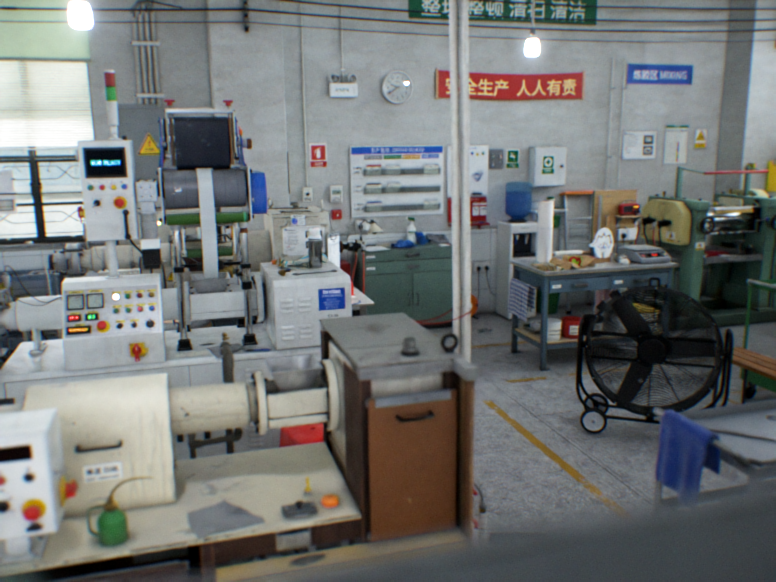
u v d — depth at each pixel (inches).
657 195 283.29
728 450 82.10
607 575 15.77
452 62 102.79
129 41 237.94
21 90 234.82
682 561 16.31
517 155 287.18
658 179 307.88
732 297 290.59
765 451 89.05
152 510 85.78
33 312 135.61
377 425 81.68
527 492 145.96
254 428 138.62
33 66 234.46
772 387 186.69
